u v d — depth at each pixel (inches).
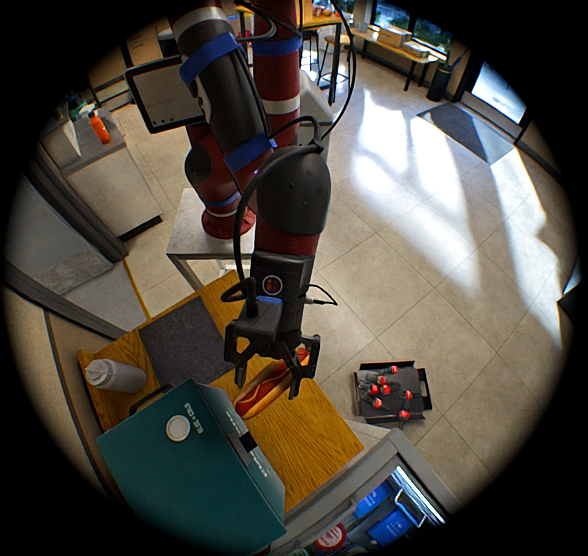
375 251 75.12
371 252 74.95
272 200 11.08
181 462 14.78
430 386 57.43
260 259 10.85
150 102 20.33
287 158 9.98
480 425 52.75
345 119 107.81
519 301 67.38
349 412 55.16
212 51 12.41
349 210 82.57
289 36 16.80
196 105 22.09
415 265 72.92
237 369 14.74
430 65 116.31
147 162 94.78
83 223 57.46
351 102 115.24
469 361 59.91
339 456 22.38
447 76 106.25
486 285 69.87
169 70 18.69
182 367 26.02
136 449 14.99
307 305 67.10
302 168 10.81
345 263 73.17
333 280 70.59
